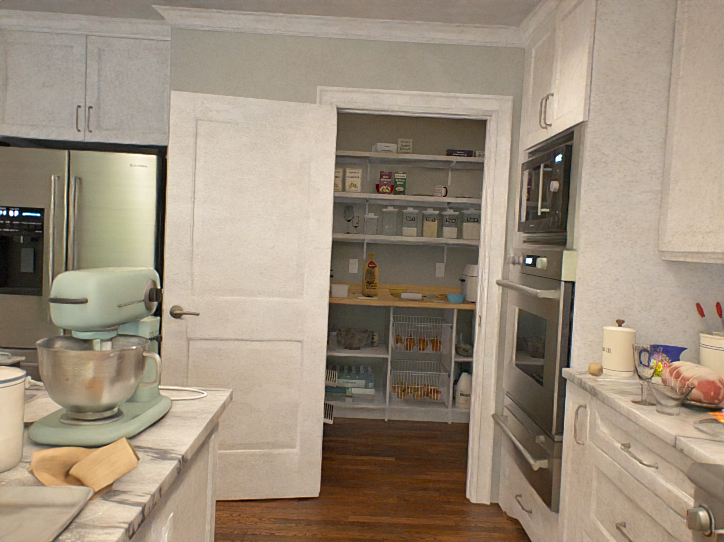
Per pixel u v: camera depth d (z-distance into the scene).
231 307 3.122
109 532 0.916
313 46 3.202
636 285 2.339
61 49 3.372
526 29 3.094
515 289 2.711
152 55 3.382
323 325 3.215
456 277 5.178
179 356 3.086
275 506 3.147
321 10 3.052
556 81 2.636
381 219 5.145
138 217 3.246
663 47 2.300
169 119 3.206
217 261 3.100
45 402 1.538
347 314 5.176
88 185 3.234
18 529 0.913
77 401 1.262
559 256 2.388
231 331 3.128
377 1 2.904
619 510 1.888
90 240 3.247
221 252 3.101
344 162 5.099
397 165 5.108
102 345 1.328
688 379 1.861
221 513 3.043
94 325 1.252
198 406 1.588
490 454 3.288
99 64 3.376
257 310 3.147
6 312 3.257
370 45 3.207
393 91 3.193
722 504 1.258
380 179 4.878
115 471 1.049
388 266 5.164
